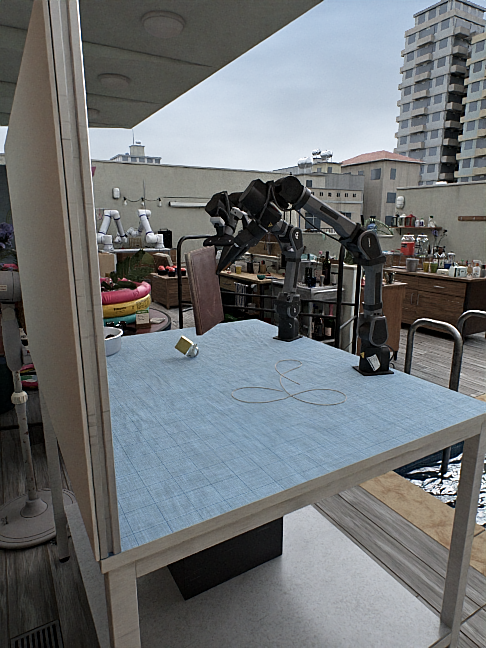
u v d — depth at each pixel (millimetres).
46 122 497
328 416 1020
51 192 531
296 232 1569
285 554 1485
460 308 4782
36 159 630
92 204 490
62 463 2462
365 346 1291
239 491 737
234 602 1298
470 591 1608
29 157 715
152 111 5428
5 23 3014
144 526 653
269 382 1236
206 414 1032
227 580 1376
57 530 1704
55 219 529
